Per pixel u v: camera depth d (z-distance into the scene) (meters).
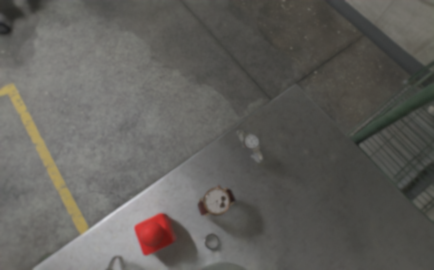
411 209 0.412
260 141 0.451
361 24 1.636
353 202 0.416
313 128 0.461
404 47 1.497
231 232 0.398
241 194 0.419
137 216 0.406
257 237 0.396
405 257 0.388
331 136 0.456
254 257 0.386
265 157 0.441
